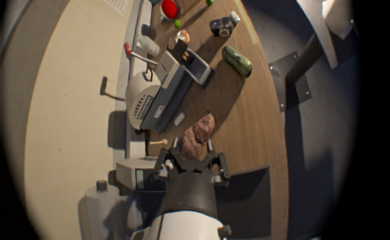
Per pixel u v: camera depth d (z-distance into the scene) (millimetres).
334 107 358
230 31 410
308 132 543
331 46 160
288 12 854
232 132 343
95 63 465
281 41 896
